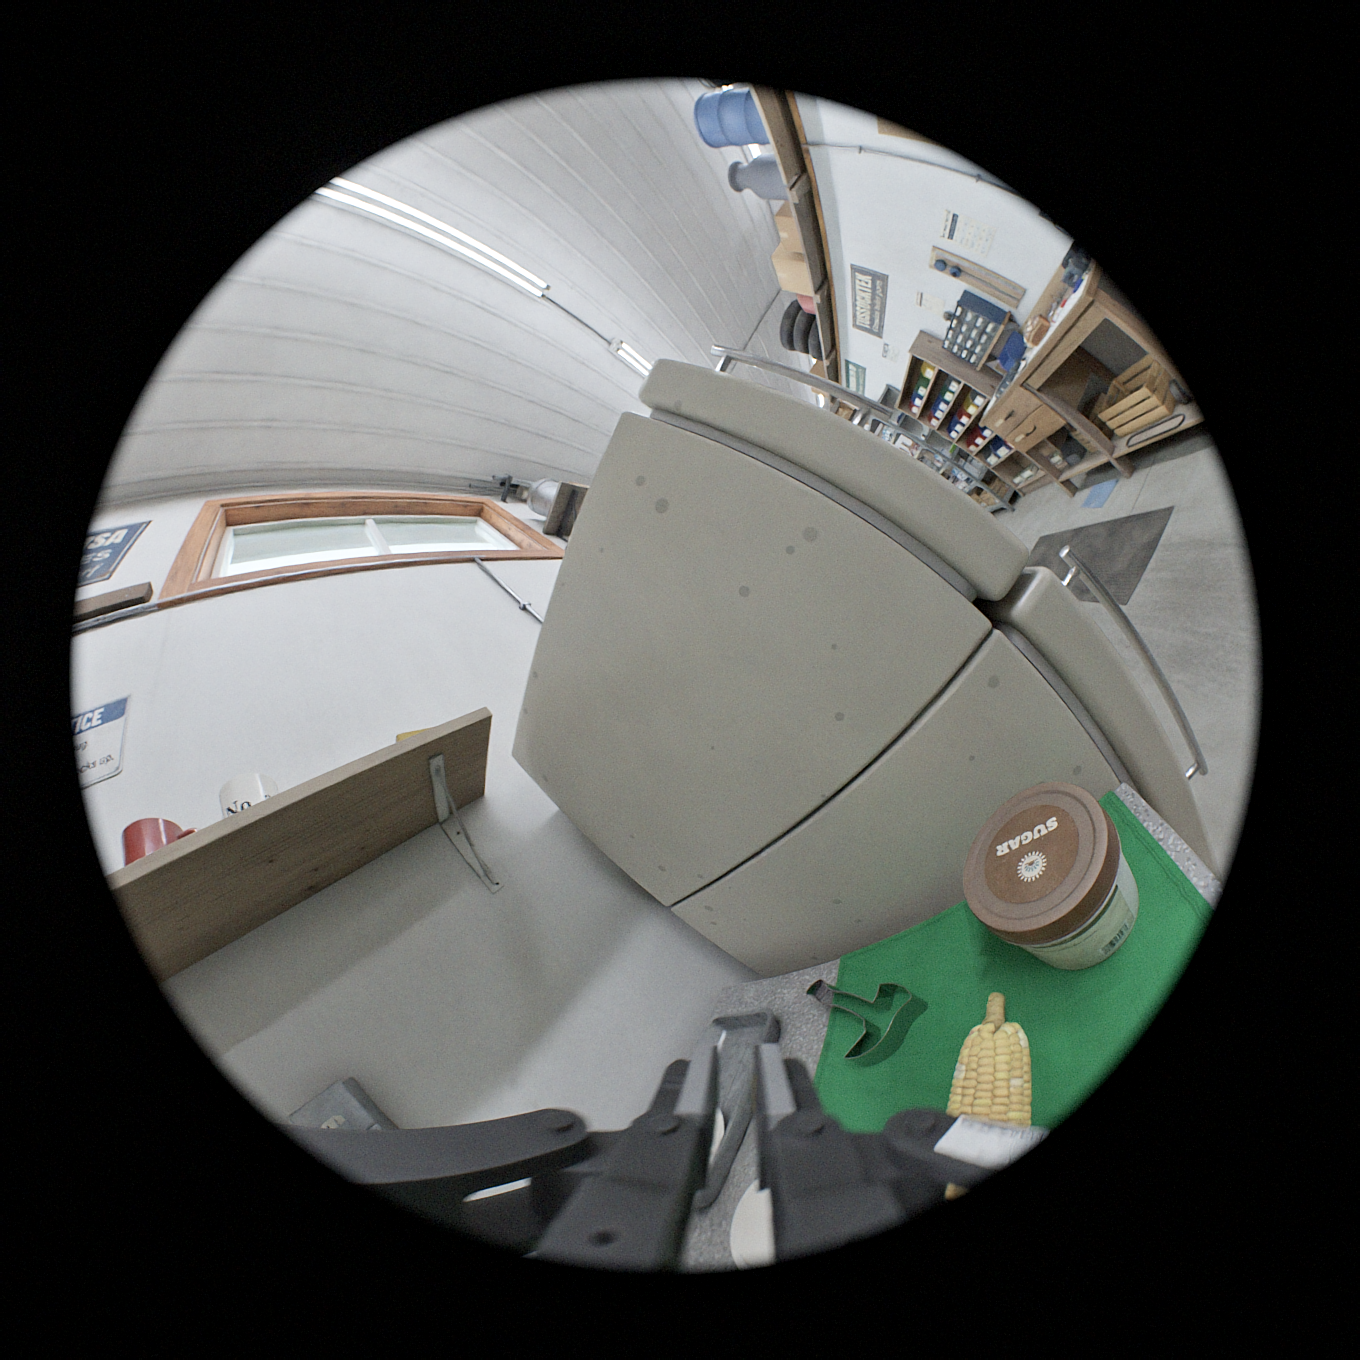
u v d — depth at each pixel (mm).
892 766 219
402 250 465
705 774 313
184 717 199
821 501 196
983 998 95
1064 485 1026
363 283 477
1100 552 724
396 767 284
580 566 320
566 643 360
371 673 540
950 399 1511
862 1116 80
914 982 156
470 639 787
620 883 494
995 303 583
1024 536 1579
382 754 268
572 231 870
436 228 454
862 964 221
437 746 330
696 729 304
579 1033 273
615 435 257
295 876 193
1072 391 542
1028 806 117
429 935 289
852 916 269
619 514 280
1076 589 871
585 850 516
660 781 347
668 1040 301
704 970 415
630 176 637
